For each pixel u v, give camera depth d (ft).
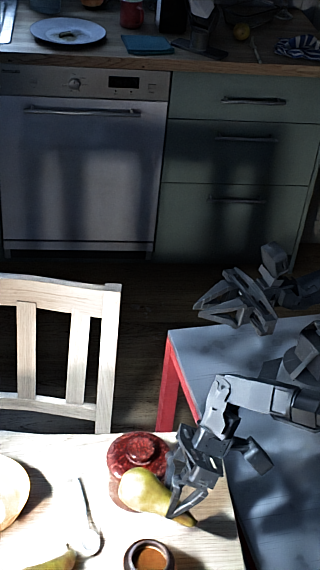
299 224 9.467
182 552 3.749
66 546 3.720
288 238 9.568
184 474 3.372
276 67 8.009
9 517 3.791
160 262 9.881
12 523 3.798
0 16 8.496
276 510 4.190
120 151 8.532
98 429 5.433
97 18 8.693
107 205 8.980
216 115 8.362
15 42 7.839
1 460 3.898
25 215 8.957
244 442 3.530
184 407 7.845
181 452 3.612
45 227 9.095
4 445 4.195
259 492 4.279
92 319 8.862
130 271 9.700
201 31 7.924
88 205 8.954
